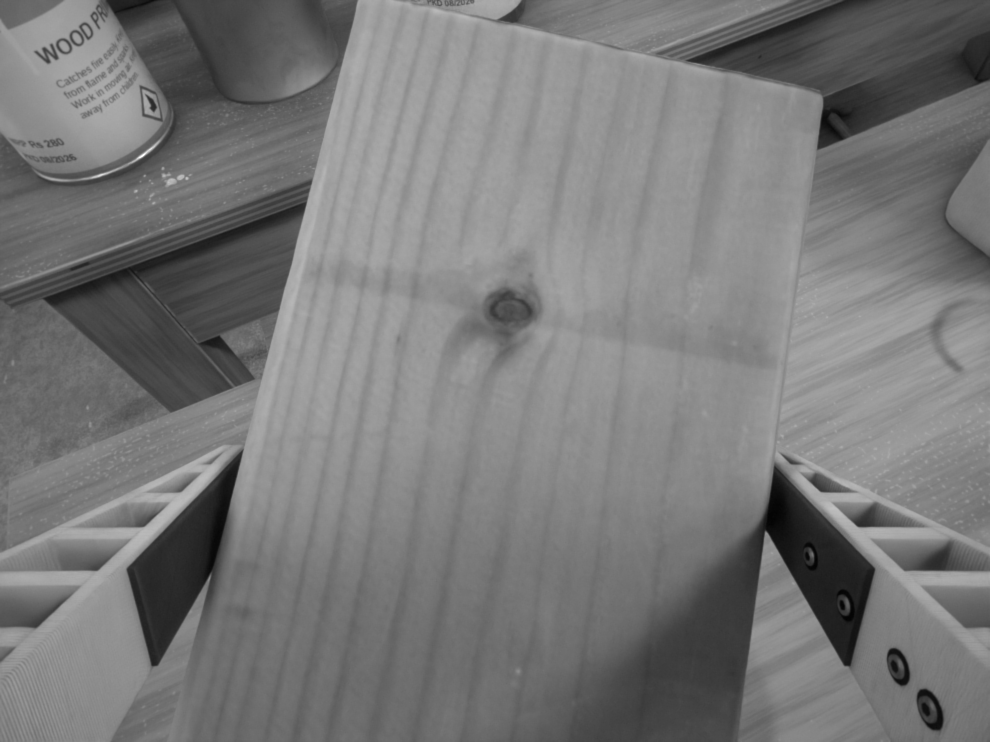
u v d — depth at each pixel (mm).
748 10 478
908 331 344
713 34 474
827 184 411
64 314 445
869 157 420
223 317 503
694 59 499
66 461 359
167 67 528
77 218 431
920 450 307
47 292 414
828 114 1221
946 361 332
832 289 365
